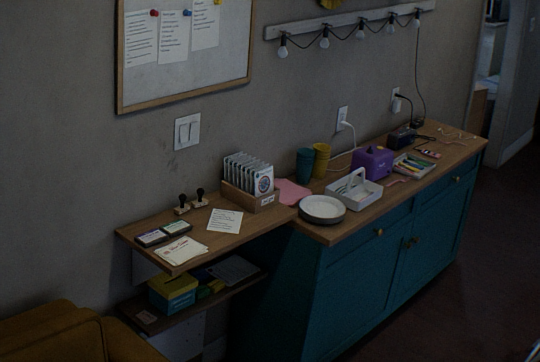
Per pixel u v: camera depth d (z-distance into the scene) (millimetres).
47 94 1773
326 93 2656
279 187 2482
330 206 2323
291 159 2628
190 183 2264
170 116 2103
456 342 2767
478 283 3224
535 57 4682
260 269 2421
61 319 1759
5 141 1729
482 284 3212
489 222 3869
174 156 2171
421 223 2751
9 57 1662
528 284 3166
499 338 2754
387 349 2767
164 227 2078
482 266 3383
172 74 2040
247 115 2355
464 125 3843
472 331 2833
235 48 2193
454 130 3139
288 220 2200
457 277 3296
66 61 1782
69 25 1753
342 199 2371
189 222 2144
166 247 1986
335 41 2591
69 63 1790
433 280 3285
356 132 2921
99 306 2157
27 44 1686
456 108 3696
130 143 2025
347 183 2387
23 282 1911
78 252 2020
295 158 2645
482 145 2968
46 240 1922
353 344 2820
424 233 2841
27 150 1785
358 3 2628
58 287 2010
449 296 3132
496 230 3765
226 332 2723
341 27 2592
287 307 2378
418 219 2708
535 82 4869
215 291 2278
